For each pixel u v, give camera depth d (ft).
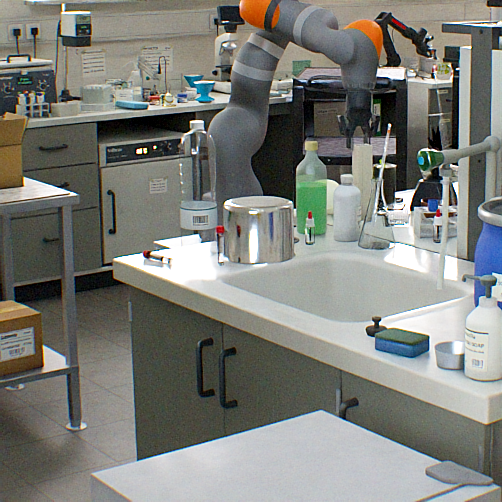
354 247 10.864
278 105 22.452
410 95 25.210
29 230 19.395
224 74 23.270
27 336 13.983
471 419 7.382
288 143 22.775
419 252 10.675
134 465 6.483
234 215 10.261
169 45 23.504
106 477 6.316
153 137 20.939
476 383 7.360
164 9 23.342
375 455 6.648
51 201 13.730
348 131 11.970
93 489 6.358
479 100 10.117
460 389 7.294
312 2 25.597
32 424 14.433
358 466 6.500
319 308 10.546
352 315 10.608
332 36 11.783
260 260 10.252
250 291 10.068
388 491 6.179
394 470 6.443
